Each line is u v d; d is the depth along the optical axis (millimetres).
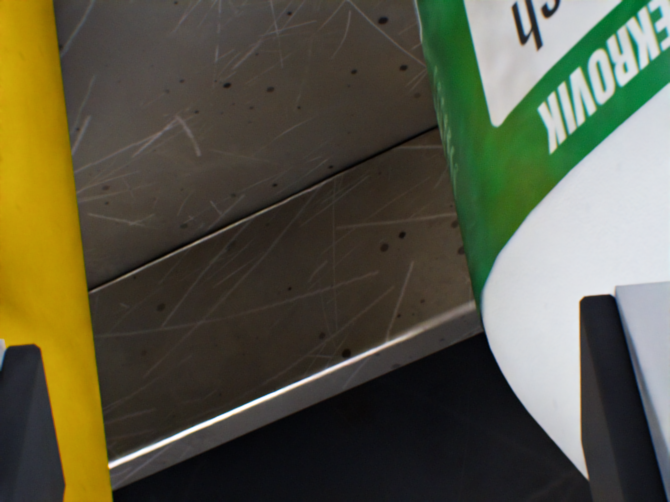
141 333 461
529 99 281
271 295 447
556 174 271
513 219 279
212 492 470
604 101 266
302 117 437
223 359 445
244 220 462
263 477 464
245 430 444
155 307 463
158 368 453
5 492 90
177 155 441
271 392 434
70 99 420
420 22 326
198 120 433
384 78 431
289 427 467
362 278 436
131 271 473
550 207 272
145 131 433
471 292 419
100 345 466
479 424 441
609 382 93
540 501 424
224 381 442
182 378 448
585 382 99
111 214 455
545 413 280
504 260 281
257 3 405
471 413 443
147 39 409
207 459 475
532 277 274
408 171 444
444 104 309
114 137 433
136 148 437
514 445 434
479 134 293
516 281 278
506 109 286
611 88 266
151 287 466
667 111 256
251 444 470
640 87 261
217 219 463
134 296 468
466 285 421
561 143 272
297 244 450
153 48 411
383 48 423
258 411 438
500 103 288
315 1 407
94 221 456
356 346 428
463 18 303
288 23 412
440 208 434
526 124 280
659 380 90
